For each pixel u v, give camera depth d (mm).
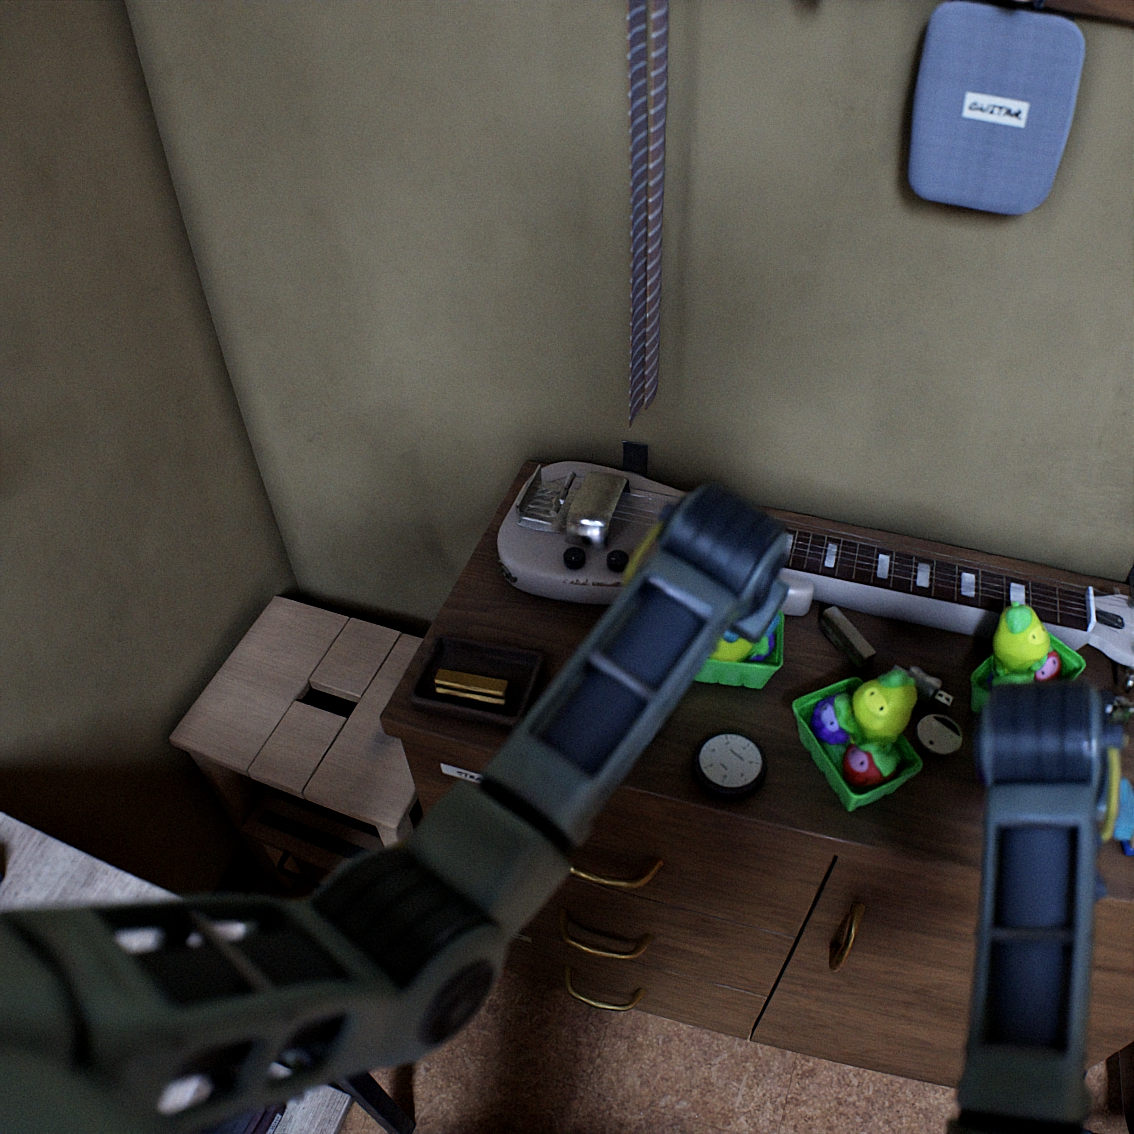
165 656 1237
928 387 907
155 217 1028
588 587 952
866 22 684
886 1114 1243
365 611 1538
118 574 1111
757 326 930
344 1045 377
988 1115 387
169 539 1198
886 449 978
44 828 1048
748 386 985
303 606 1426
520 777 489
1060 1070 378
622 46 770
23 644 972
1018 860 446
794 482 1054
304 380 1206
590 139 846
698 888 928
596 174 871
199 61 909
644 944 1044
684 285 926
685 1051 1343
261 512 1401
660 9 679
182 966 325
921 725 817
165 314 1091
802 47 718
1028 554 1003
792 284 883
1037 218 745
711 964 1064
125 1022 266
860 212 806
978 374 875
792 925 923
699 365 988
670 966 1110
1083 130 676
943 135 664
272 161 976
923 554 1005
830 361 928
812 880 842
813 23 700
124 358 1039
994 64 611
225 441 1273
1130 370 806
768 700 877
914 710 858
